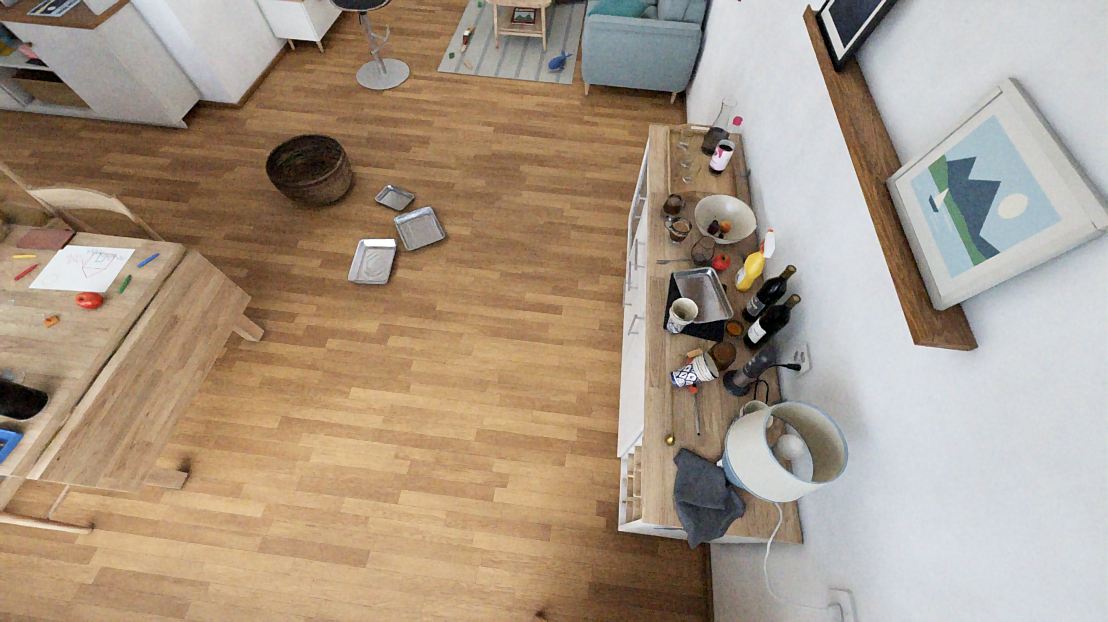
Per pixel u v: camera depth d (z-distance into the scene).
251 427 2.101
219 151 3.092
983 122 0.764
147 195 2.857
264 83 3.519
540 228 2.803
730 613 1.586
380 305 2.473
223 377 2.227
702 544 1.895
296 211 2.821
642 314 1.694
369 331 2.386
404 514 1.923
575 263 2.665
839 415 1.097
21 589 1.745
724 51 2.542
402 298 2.501
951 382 0.790
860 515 0.982
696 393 1.385
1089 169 0.612
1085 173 0.616
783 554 1.280
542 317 2.462
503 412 2.173
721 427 1.342
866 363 1.021
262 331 2.348
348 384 2.226
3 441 1.326
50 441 1.371
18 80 2.998
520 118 3.377
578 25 4.108
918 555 0.817
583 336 2.406
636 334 1.741
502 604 1.763
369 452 2.056
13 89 3.065
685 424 1.344
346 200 2.883
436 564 1.829
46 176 2.921
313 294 2.499
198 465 2.005
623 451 1.816
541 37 3.981
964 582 0.722
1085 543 0.566
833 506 1.079
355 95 3.470
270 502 1.933
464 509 1.940
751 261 1.499
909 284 0.792
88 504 1.910
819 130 1.360
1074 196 0.613
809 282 1.313
